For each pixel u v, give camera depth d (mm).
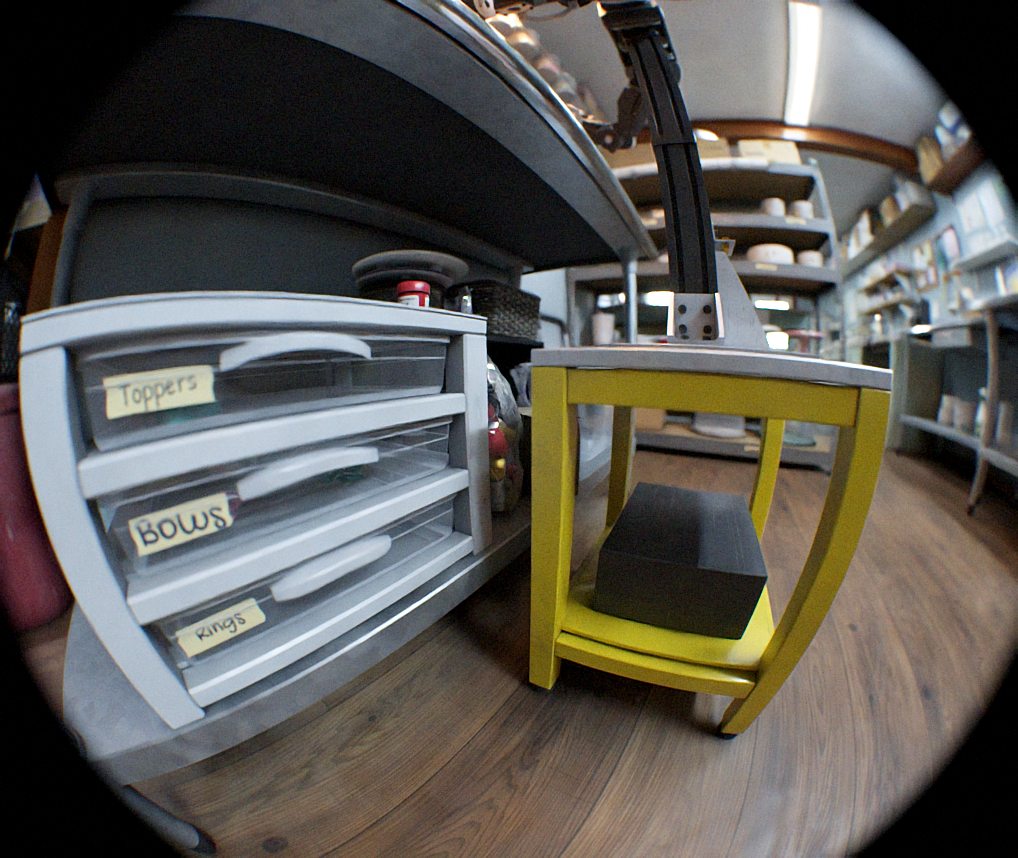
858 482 159
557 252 1025
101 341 70
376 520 259
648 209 1650
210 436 140
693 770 203
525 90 266
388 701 335
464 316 332
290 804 125
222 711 110
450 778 226
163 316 102
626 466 591
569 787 215
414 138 382
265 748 190
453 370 352
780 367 185
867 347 1716
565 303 1748
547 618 334
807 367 173
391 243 781
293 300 177
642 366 240
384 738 271
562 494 297
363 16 102
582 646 325
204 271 393
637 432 1661
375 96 259
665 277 1645
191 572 126
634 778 214
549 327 1612
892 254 1400
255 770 149
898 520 590
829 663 277
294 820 104
